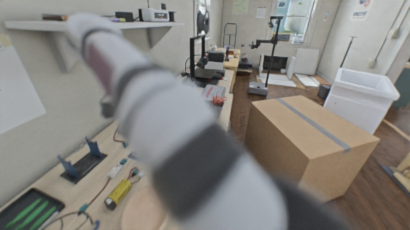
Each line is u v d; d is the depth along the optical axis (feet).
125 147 2.106
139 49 3.115
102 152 1.997
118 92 0.294
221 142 0.220
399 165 4.275
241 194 0.188
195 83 4.270
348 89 4.221
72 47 0.586
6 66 1.366
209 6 8.530
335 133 3.144
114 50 0.401
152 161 0.214
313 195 0.208
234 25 13.283
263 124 3.771
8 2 1.334
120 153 2.015
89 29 0.515
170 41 4.406
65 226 1.299
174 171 0.189
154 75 0.299
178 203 0.182
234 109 7.314
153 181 0.220
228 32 13.658
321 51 12.162
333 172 3.022
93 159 1.893
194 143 0.204
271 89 9.593
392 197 3.742
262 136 3.853
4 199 1.457
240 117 6.716
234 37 13.677
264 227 0.171
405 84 6.935
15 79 1.431
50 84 1.705
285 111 3.879
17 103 1.464
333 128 3.293
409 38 6.015
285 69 13.436
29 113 1.558
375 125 3.963
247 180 0.203
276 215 0.185
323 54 12.052
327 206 0.197
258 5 12.179
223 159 0.204
